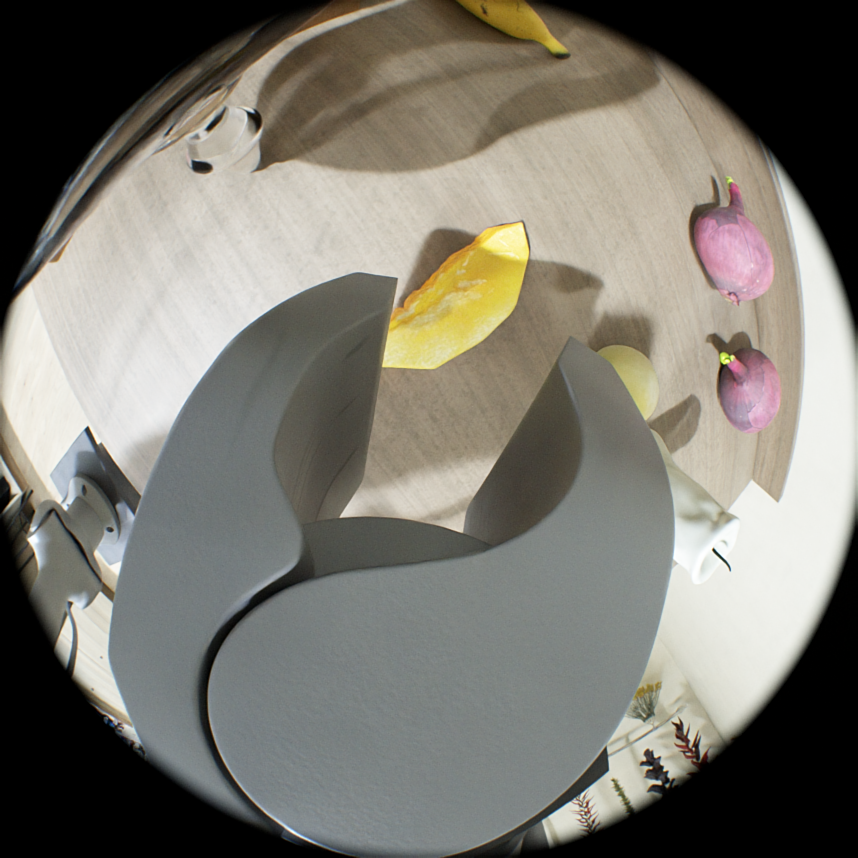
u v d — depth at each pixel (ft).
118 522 0.904
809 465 0.630
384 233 0.480
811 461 0.613
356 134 0.393
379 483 0.650
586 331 0.605
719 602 1.797
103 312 0.393
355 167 0.422
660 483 0.174
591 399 0.214
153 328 0.446
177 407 0.514
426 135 0.413
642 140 0.433
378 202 0.456
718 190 0.492
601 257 0.549
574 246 0.534
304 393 0.174
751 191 0.384
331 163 0.410
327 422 0.236
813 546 0.605
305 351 0.176
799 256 0.365
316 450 0.232
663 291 0.598
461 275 0.487
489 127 0.417
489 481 0.353
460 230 0.497
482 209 0.487
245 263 0.451
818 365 0.468
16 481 2.334
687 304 0.621
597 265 0.555
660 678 3.680
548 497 0.191
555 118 0.412
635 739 2.755
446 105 0.387
